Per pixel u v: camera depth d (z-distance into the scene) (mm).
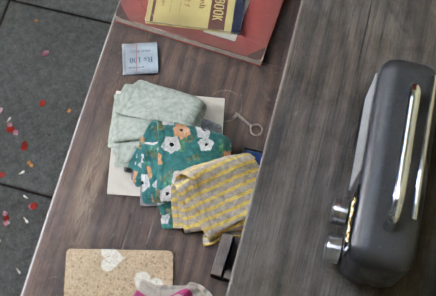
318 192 951
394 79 873
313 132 974
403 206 827
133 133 1646
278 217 941
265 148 967
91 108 1722
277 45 1775
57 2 2656
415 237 823
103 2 2658
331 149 968
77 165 1681
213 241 1628
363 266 824
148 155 1613
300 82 995
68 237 1633
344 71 1000
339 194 950
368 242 816
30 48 2602
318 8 1028
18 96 2549
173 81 1744
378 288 916
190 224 1623
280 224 938
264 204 945
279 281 917
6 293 2351
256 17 1771
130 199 1660
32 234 2409
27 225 2417
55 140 2504
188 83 1743
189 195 1592
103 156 1688
